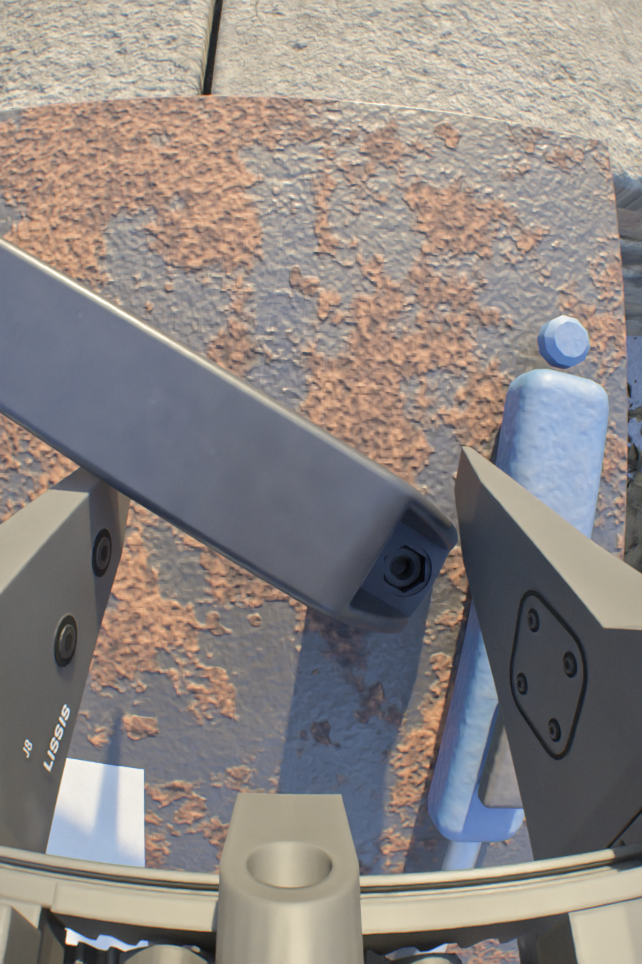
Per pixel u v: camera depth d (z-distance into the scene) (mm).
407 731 154
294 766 152
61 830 147
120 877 59
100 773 148
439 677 154
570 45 366
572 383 136
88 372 100
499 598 107
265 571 103
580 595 81
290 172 149
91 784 147
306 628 151
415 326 152
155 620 149
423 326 152
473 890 60
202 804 150
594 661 77
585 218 156
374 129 151
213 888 59
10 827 78
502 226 154
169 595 149
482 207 153
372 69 355
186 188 147
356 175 150
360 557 105
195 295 148
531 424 136
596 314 156
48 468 146
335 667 152
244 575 150
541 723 92
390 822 154
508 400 146
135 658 148
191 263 148
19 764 82
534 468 135
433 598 154
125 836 148
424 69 357
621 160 369
